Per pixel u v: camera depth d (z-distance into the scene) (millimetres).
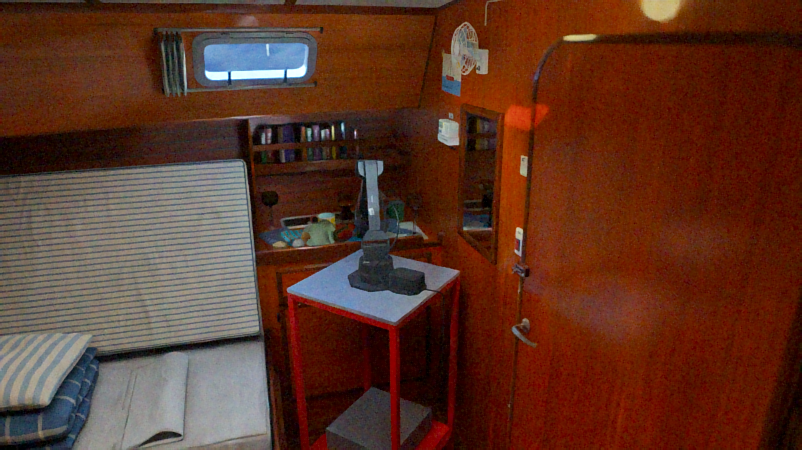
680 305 968
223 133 2696
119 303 1937
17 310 1847
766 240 798
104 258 1931
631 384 1111
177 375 1842
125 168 1978
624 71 1023
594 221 1159
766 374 823
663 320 1010
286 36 2023
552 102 1242
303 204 2913
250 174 2779
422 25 2234
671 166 949
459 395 2393
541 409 1447
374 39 2201
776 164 769
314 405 2520
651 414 1067
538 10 1451
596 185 1139
